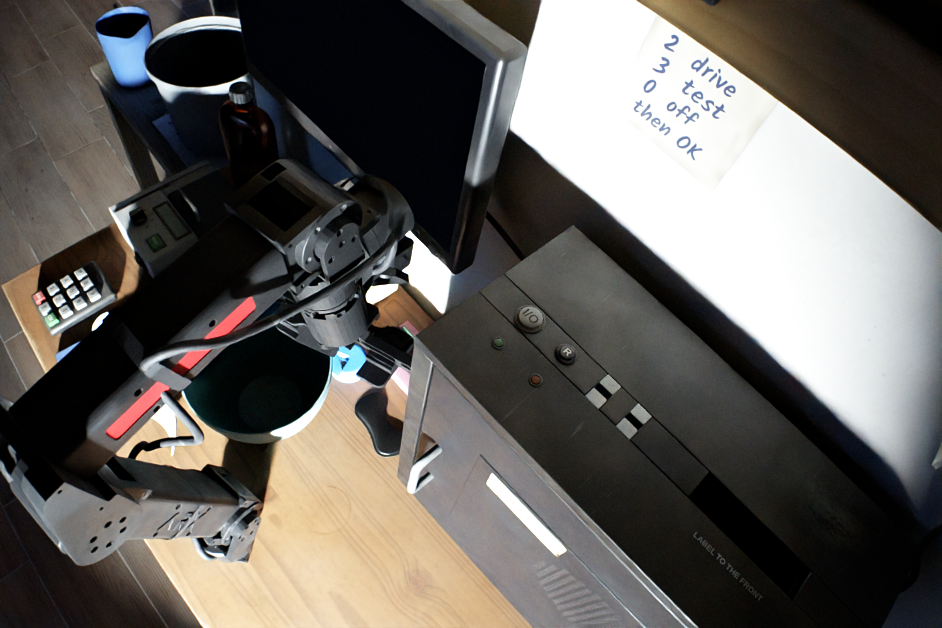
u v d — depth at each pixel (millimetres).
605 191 502
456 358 437
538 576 545
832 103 144
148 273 856
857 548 408
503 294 473
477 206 539
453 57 434
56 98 1981
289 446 762
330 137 659
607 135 466
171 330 337
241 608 650
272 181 388
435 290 851
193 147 1097
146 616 1223
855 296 379
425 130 513
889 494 440
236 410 766
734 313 469
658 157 441
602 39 418
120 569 1263
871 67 132
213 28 1069
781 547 406
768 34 147
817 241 380
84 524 323
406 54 473
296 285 412
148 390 334
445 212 564
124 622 1205
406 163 568
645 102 421
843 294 385
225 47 1105
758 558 434
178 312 343
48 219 1711
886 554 409
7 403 314
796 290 413
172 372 341
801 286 408
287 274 394
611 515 394
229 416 746
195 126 1037
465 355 439
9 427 292
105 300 804
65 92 2003
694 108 394
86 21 2234
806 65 144
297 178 393
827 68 140
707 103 385
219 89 965
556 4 430
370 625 667
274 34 623
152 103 1174
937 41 123
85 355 323
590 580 451
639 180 468
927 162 134
